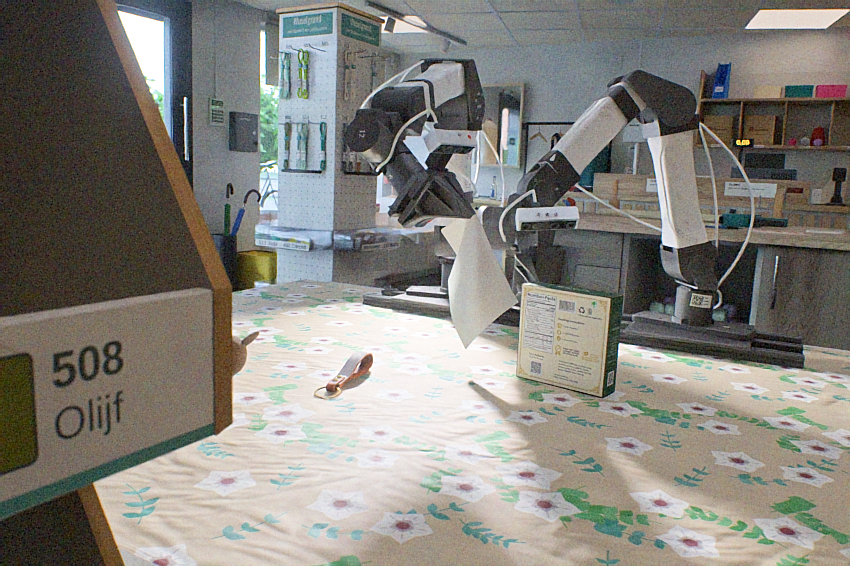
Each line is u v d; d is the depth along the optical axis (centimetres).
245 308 129.8
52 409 17.9
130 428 20.1
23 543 30.9
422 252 649.5
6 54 27.2
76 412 18.5
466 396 82.9
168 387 21.2
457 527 51.6
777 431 74.8
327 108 224.3
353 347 104.0
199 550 46.9
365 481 58.7
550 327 87.8
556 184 106.5
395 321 123.8
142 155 23.5
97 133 24.7
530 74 635.5
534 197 100.5
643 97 104.6
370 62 236.1
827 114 514.9
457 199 96.5
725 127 540.7
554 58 621.8
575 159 106.9
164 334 20.8
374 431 70.3
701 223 110.7
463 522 52.4
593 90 606.8
